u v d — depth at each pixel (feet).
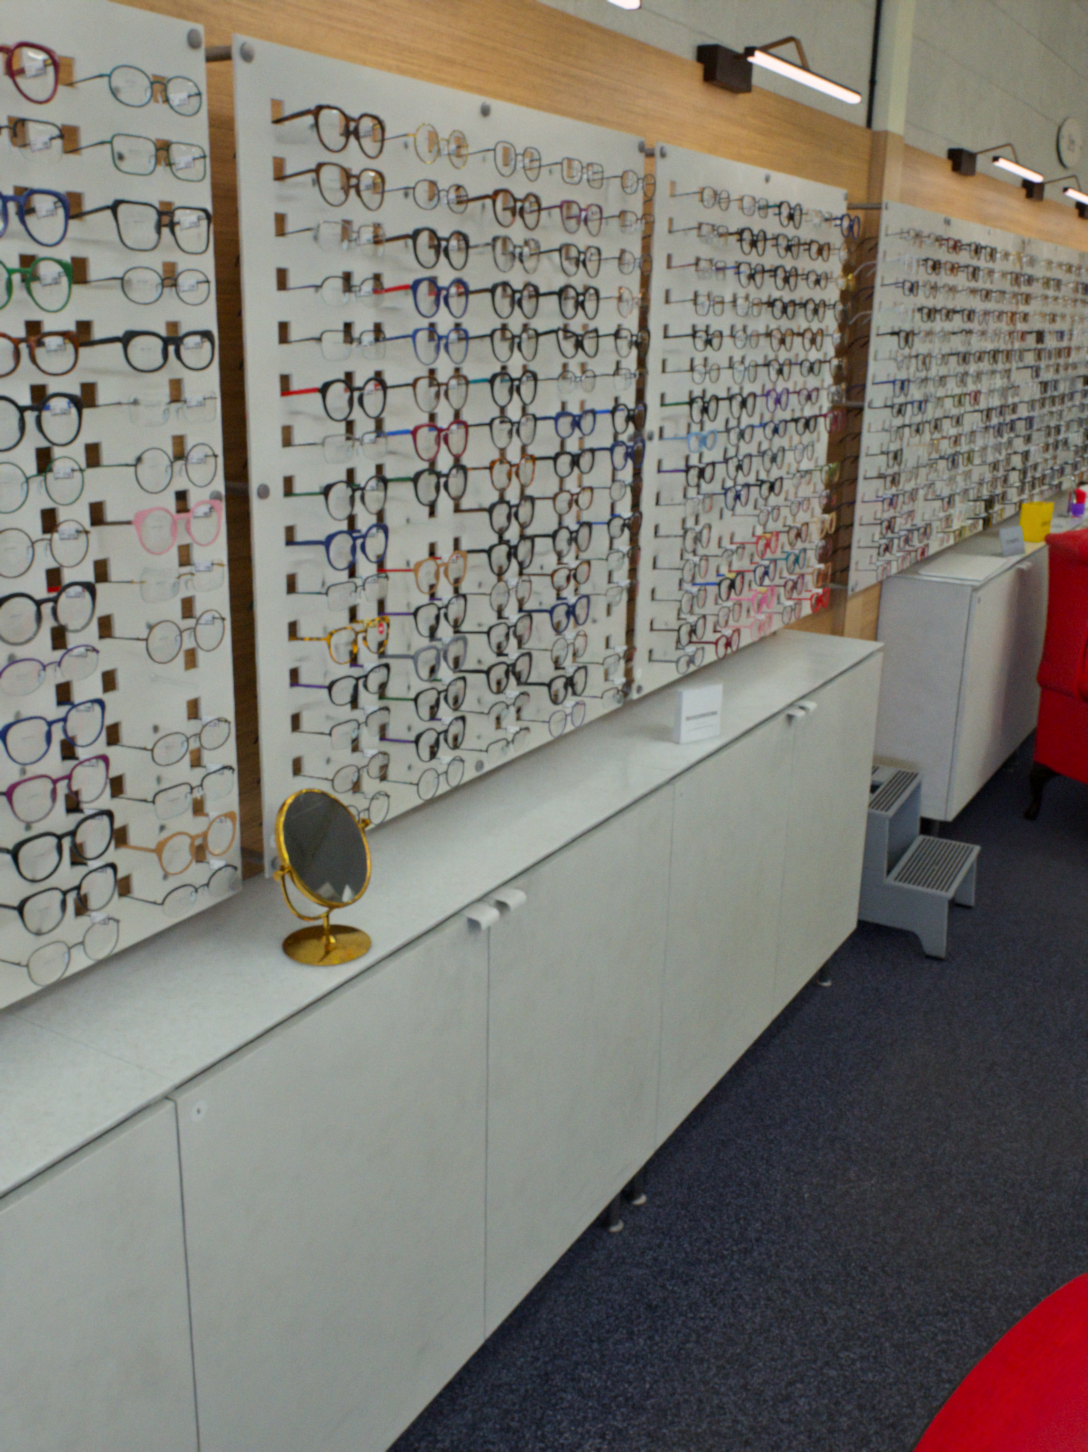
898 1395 7.418
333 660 5.643
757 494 9.819
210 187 5.399
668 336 8.145
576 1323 7.894
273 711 5.665
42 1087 4.586
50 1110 4.457
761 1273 8.343
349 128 5.160
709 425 8.908
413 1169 6.104
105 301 4.571
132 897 5.095
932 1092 10.340
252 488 5.333
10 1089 4.569
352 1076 5.562
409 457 6.174
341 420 5.413
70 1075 4.661
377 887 6.228
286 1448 5.605
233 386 5.694
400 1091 5.899
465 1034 6.302
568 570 7.215
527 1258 7.283
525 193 6.616
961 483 14.785
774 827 9.557
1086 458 21.171
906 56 11.788
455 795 7.424
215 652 5.310
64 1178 4.275
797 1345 7.764
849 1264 8.439
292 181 5.234
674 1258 8.458
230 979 5.350
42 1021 5.004
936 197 13.591
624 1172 8.254
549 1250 7.509
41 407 4.183
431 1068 6.090
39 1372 4.322
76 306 4.474
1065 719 15.343
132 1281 4.627
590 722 8.796
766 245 9.209
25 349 4.334
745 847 9.117
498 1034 6.577
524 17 7.032
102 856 4.983
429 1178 6.241
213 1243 4.969
